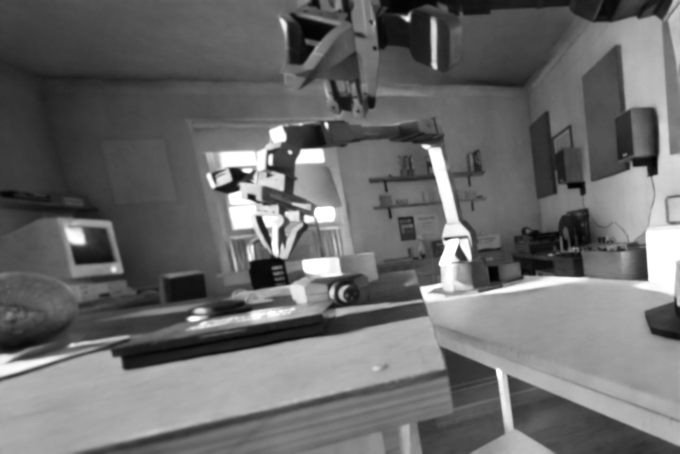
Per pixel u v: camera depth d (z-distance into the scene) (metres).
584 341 0.448
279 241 0.602
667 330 0.426
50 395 0.185
